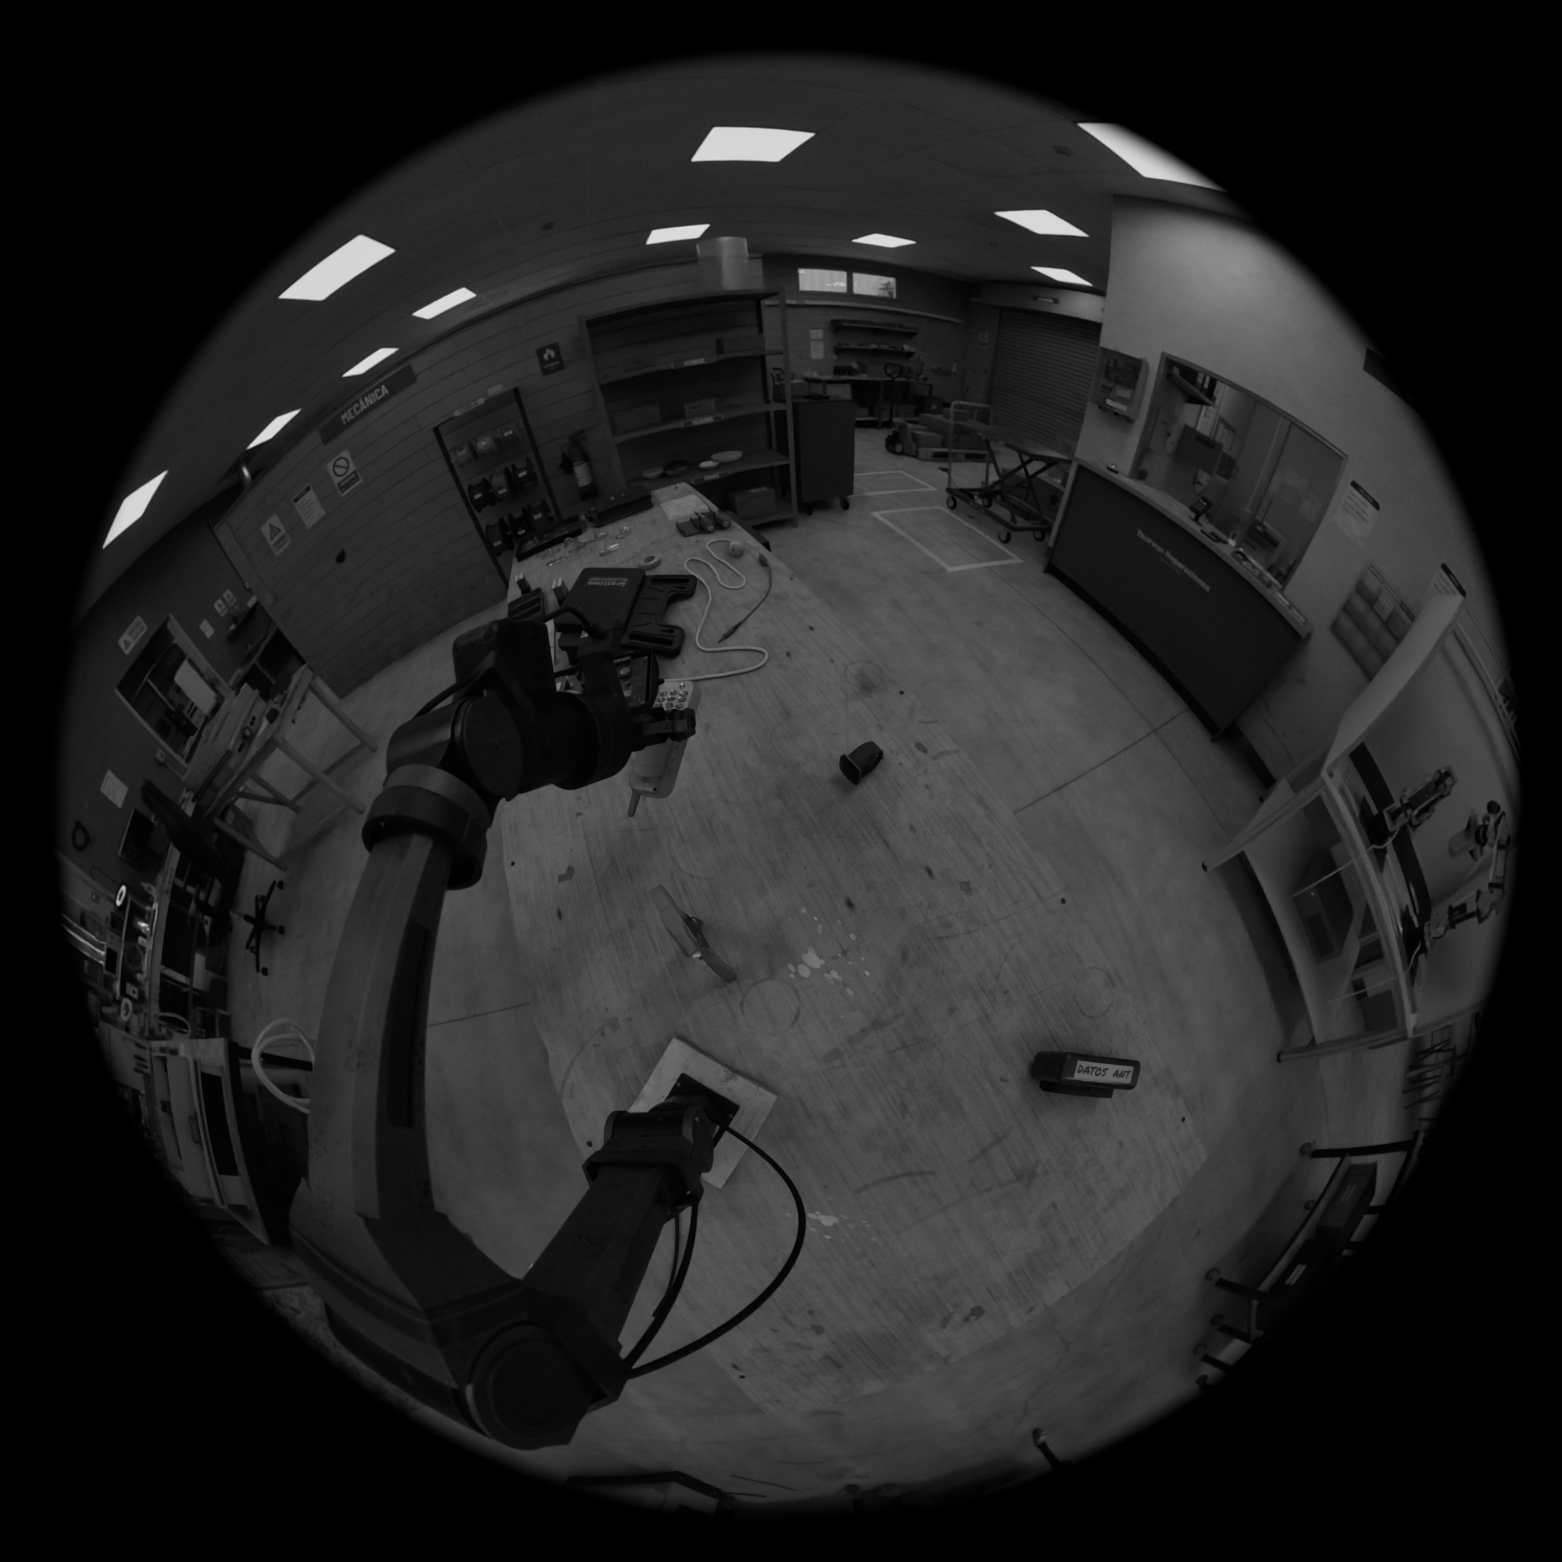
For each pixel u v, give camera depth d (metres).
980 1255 0.249
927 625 2.049
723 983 0.472
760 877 0.543
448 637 2.460
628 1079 0.407
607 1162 0.203
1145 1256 0.418
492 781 0.166
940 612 2.111
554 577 1.046
